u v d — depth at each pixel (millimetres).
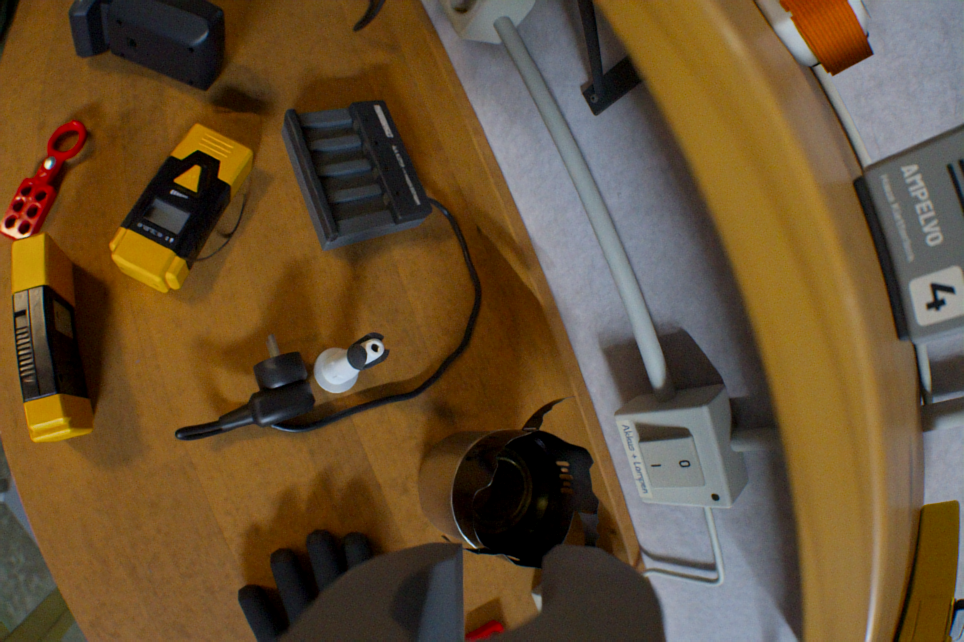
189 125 300
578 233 345
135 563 214
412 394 345
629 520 374
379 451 326
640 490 309
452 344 381
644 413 290
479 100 389
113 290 249
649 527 362
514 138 369
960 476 128
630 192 292
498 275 416
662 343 307
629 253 309
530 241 389
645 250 297
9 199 207
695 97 65
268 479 279
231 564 249
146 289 263
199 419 264
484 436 303
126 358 246
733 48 56
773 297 65
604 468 372
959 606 67
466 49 379
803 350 62
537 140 348
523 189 381
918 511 112
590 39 199
